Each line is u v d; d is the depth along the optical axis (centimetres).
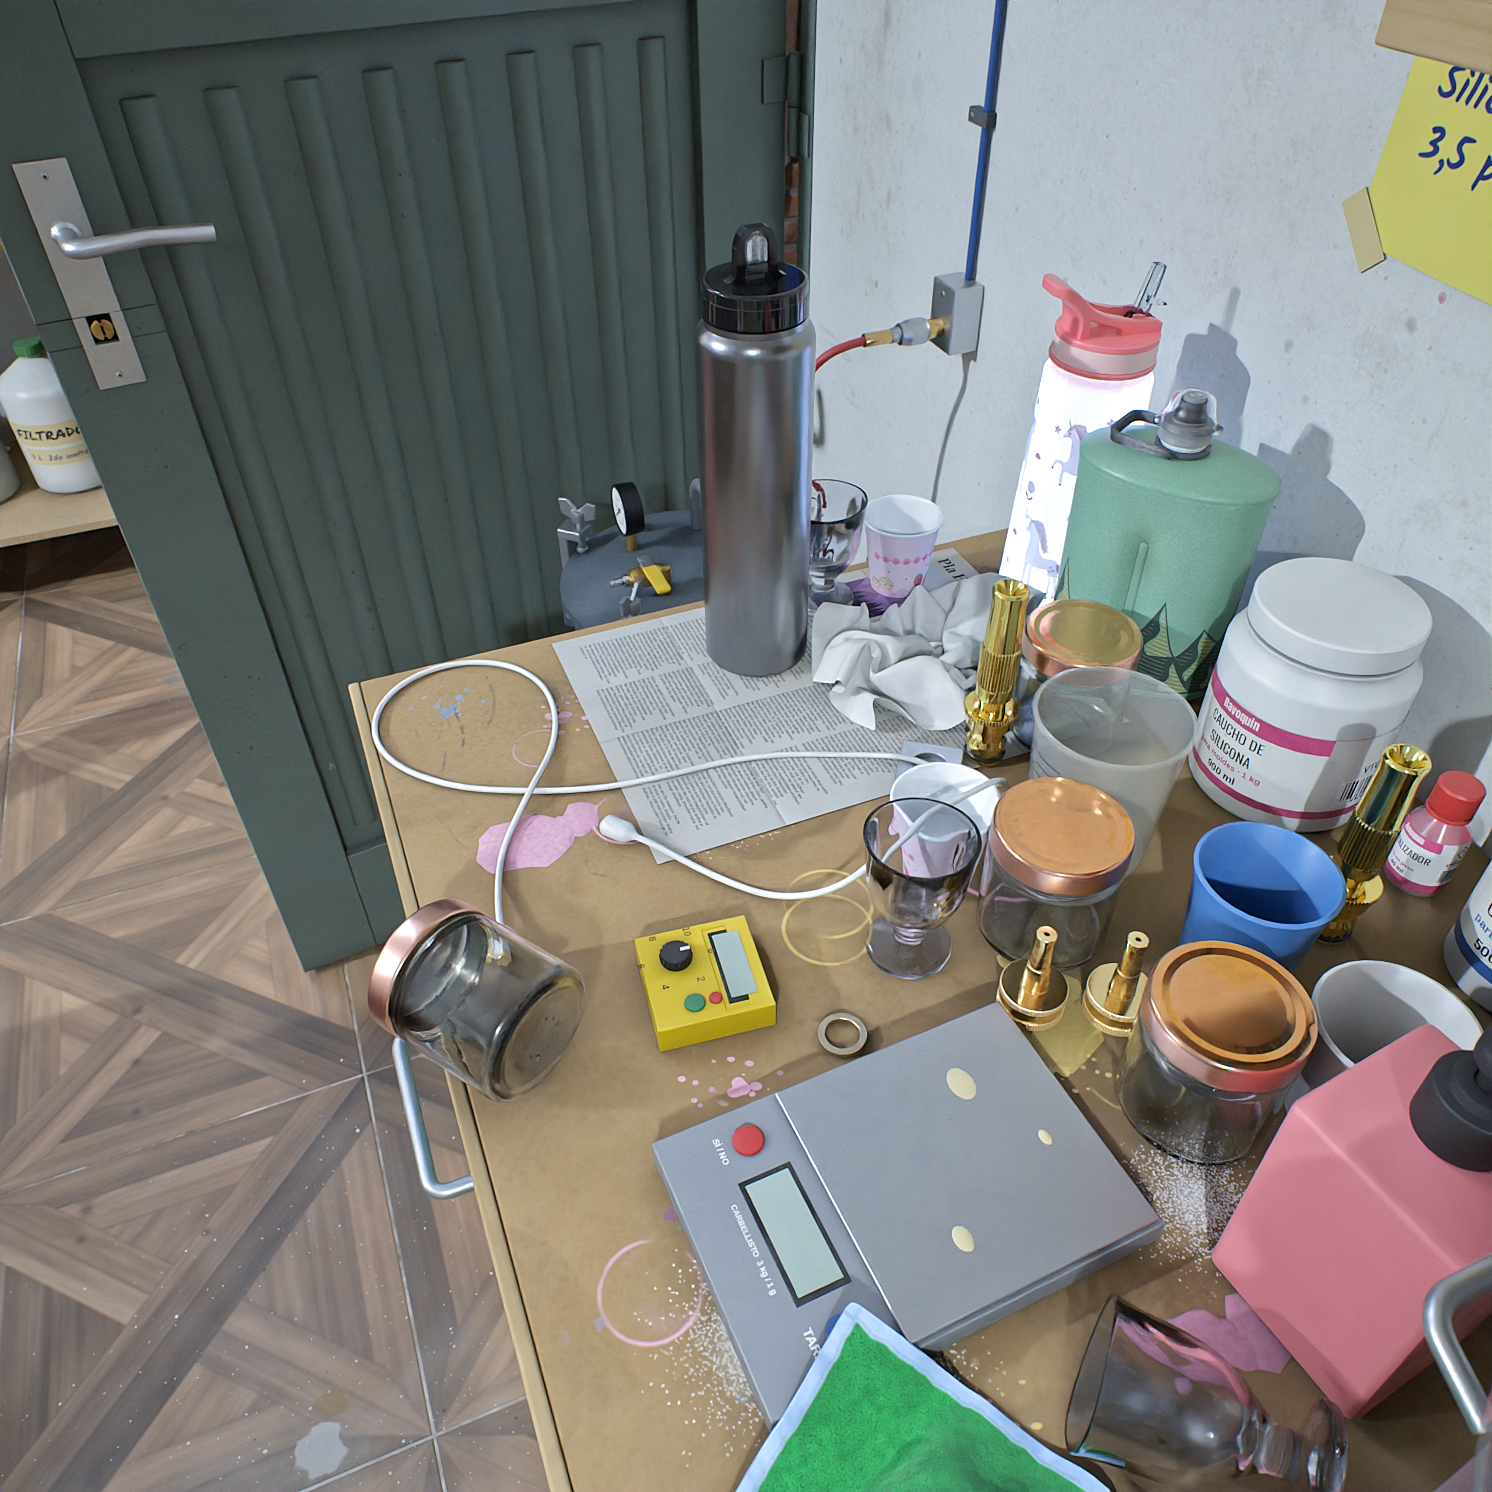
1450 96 60.4
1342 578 67.9
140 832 192.2
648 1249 52.3
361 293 119.5
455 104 113.4
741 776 75.3
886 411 127.7
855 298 127.6
